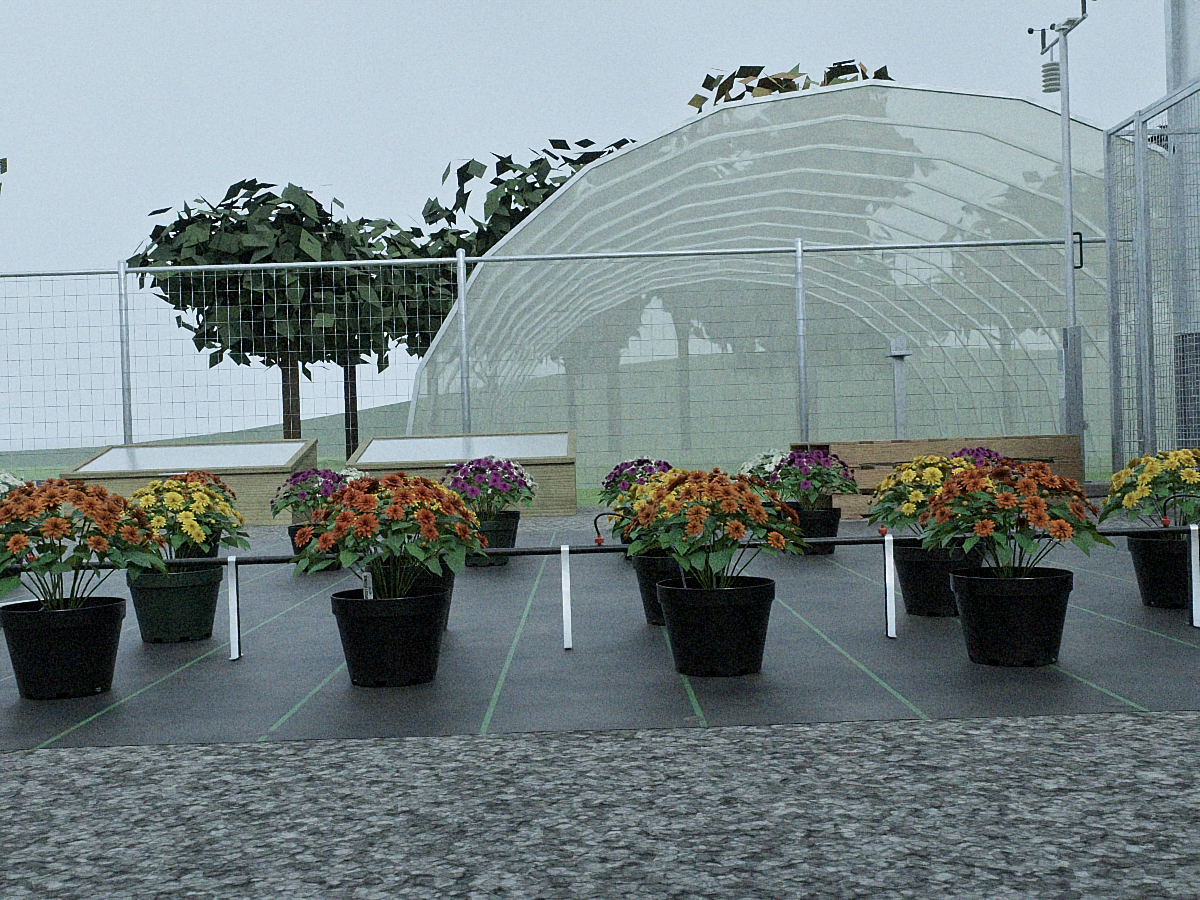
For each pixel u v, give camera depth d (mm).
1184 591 2815
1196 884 1128
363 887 1191
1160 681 2027
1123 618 2710
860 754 1629
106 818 1448
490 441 7981
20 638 2162
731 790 1481
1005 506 2141
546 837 1325
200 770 1657
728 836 1309
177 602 2796
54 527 2111
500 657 2469
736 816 1377
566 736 1783
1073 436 6398
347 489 2217
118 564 2149
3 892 1209
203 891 1194
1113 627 2592
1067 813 1350
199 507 2799
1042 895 1114
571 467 7461
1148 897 1101
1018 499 2313
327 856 1286
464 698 2072
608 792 1489
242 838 1356
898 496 2959
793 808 1400
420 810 1440
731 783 1511
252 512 7454
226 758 1718
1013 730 1733
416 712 1973
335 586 3886
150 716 2010
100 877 1244
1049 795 1418
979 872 1177
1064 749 1621
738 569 4006
